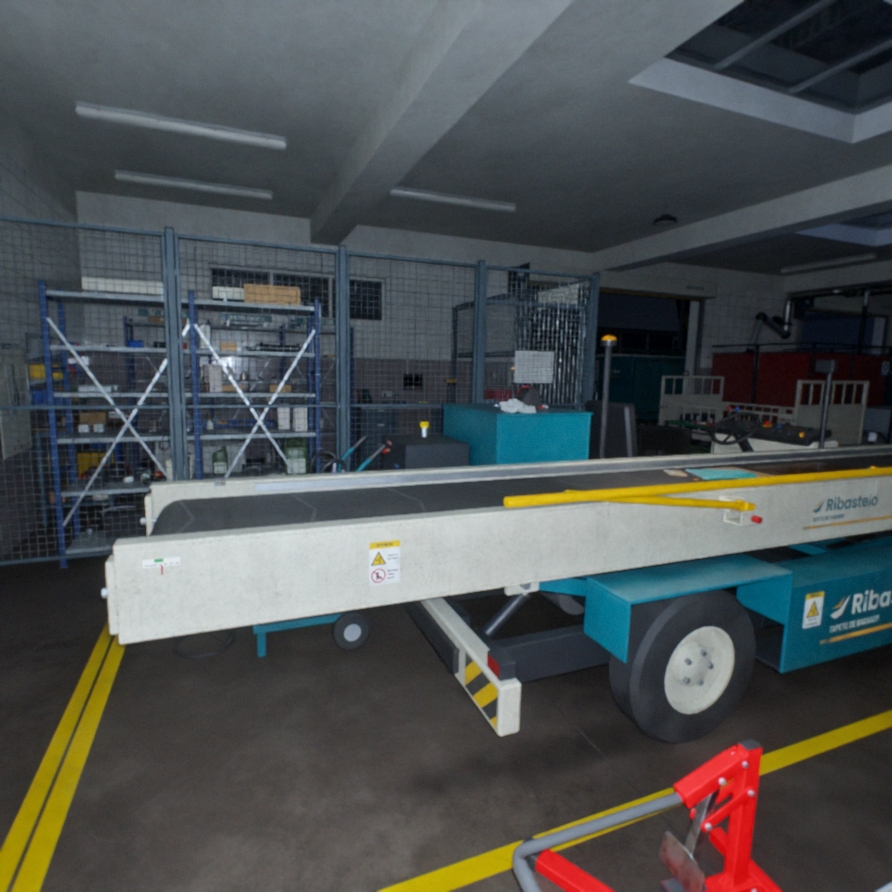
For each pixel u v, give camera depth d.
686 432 4.508
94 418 4.852
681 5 2.901
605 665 2.720
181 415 3.939
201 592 1.490
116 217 6.523
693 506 2.035
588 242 8.339
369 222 7.459
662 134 4.483
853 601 2.366
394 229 7.798
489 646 1.989
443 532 1.745
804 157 4.891
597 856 1.651
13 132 4.465
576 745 2.136
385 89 3.854
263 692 2.434
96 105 4.163
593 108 4.065
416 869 1.595
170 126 4.368
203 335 3.958
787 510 2.362
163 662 2.657
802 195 5.785
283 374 7.055
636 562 2.073
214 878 1.553
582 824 1.345
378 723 2.241
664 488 1.916
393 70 3.604
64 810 1.773
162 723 2.211
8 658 2.661
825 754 2.117
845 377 8.971
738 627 2.148
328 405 4.323
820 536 2.472
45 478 4.966
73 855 1.615
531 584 2.089
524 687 2.517
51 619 3.068
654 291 9.323
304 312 4.383
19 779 1.901
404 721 2.257
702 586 2.008
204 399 7.161
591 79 3.660
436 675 2.598
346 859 1.622
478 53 2.835
